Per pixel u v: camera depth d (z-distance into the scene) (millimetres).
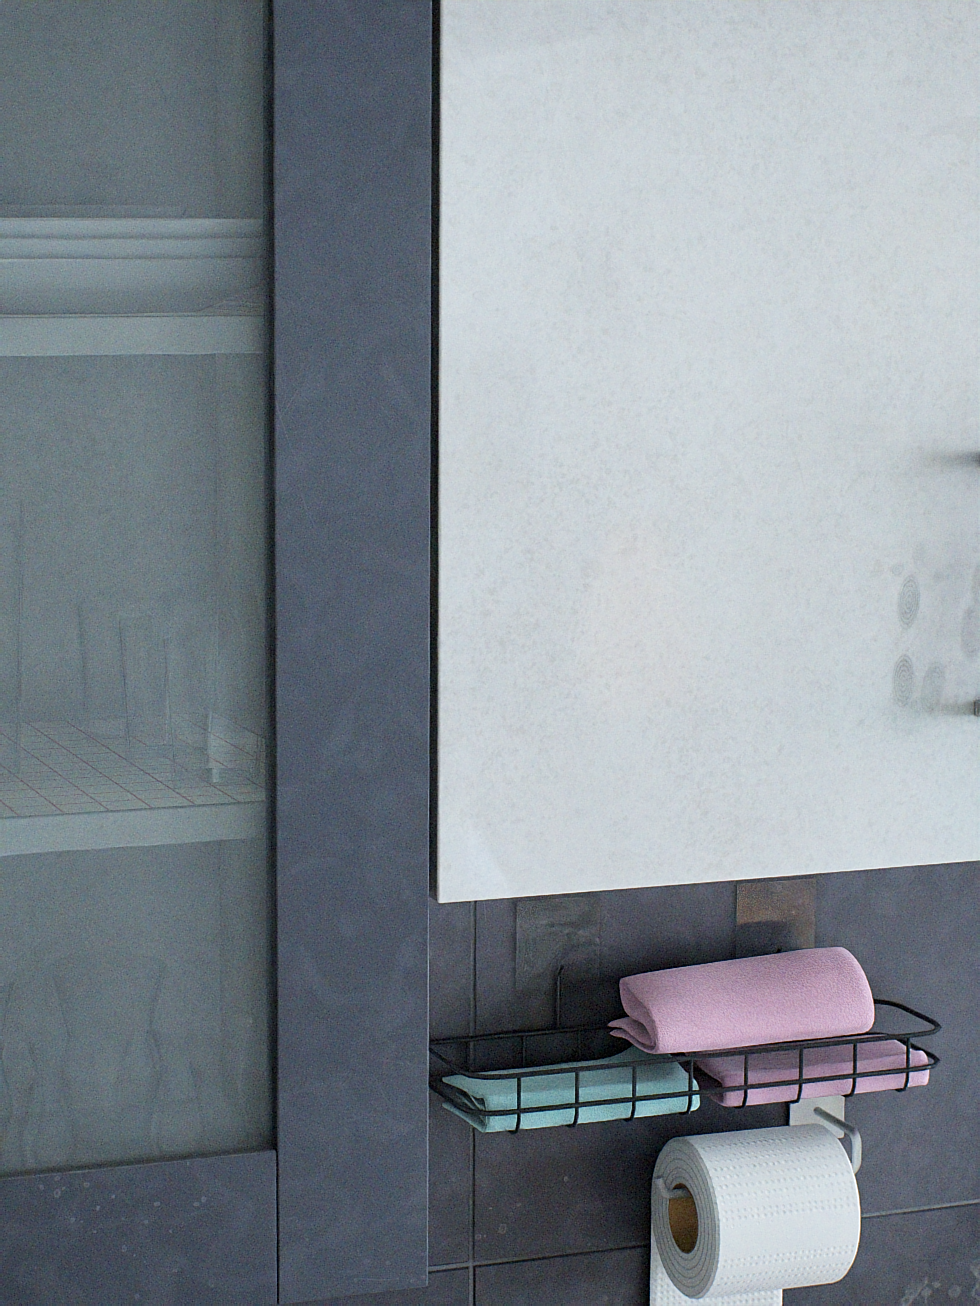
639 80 1532
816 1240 1905
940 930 2034
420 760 1538
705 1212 1895
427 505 1521
